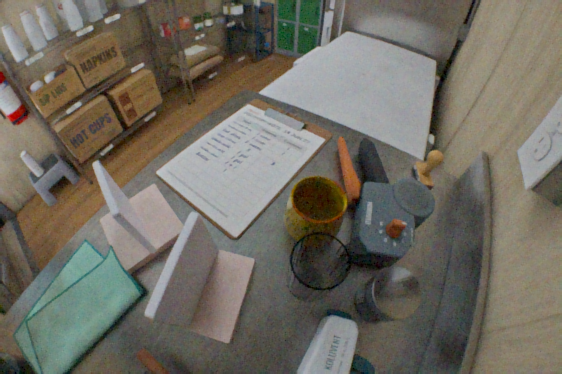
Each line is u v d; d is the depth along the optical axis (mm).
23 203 1383
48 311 261
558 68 183
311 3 2160
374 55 936
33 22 780
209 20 1857
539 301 130
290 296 308
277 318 289
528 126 247
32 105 945
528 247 178
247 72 2508
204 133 507
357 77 786
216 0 2185
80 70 1179
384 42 1070
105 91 1495
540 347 102
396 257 293
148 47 1672
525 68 279
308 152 470
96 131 1448
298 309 296
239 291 295
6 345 211
